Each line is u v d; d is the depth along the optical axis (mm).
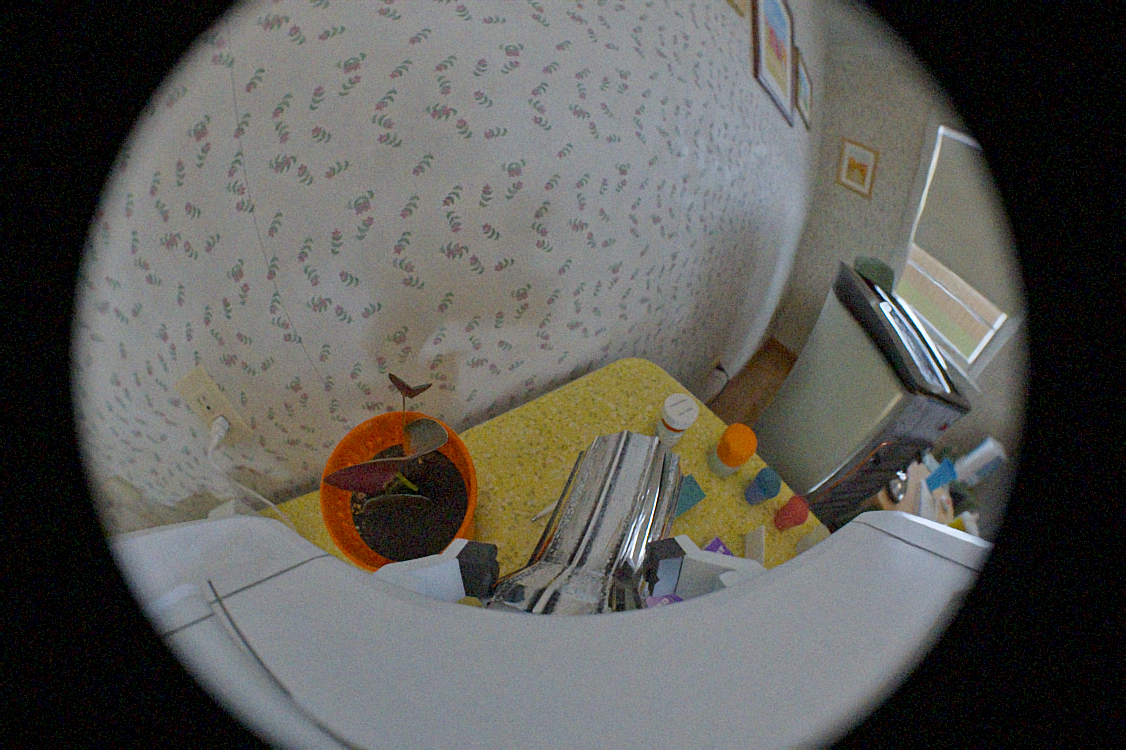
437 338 279
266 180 85
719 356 899
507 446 332
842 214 724
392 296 224
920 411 83
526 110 174
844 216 716
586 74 162
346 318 206
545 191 243
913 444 93
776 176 466
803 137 440
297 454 231
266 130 57
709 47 149
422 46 83
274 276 136
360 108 100
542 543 102
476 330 301
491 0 65
